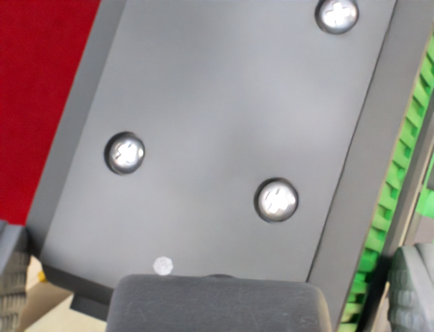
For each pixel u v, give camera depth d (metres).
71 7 1.200
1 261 0.183
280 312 0.121
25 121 1.173
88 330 0.646
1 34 1.137
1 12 1.133
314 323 0.119
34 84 1.176
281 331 0.117
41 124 1.190
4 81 1.147
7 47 1.144
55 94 1.199
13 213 1.179
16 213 1.181
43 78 1.184
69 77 1.210
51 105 1.197
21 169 1.177
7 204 1.170
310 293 0.126
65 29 1.198
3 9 1.135
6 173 1.163
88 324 0.648
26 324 0.753
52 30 1.185
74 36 1.208
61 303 0.674
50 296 0.730
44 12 1.174
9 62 1.148
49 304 0.739
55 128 1.205
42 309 0.742
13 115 1.161
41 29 1.174
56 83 1.198
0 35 1.136
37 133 1.187
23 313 0.738
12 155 1.166
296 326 0.118
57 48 1.193
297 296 0.125
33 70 1.173
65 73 1.205
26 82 1.168
